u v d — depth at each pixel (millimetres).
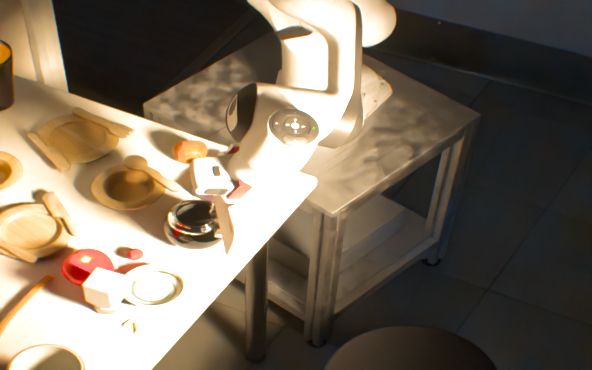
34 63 2644
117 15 3635
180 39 3576
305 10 1939
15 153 2359
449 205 2850
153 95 3435
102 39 3571
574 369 2910
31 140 2380
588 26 3192
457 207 2897
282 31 2353
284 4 1941
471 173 3283
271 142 1879
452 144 2608
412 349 2433
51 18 2588
